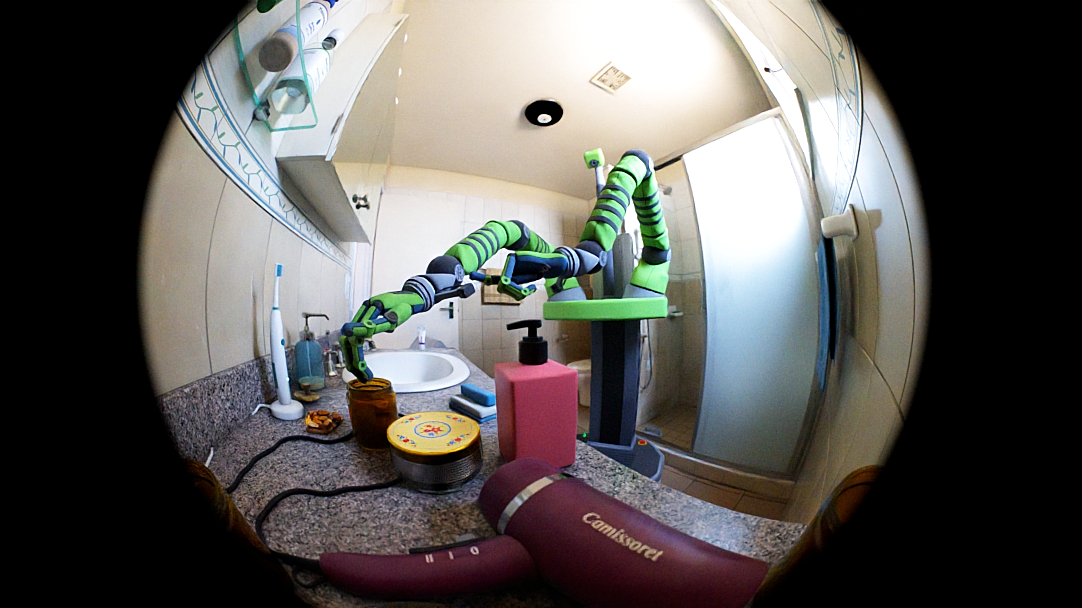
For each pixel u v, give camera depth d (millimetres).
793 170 618
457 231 2242
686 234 2007
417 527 122
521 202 2798
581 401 2330
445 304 2119
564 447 243
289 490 86
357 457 204
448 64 1070
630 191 578
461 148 2025
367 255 1812
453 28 805
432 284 412
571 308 983
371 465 197
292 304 434
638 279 904
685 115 1435
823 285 364
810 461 299
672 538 63
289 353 368
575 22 807
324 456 177
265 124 187
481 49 991
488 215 2581
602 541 73
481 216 2543
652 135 1776
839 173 188
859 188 112
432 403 435
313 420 228
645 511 143
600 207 557
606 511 95
